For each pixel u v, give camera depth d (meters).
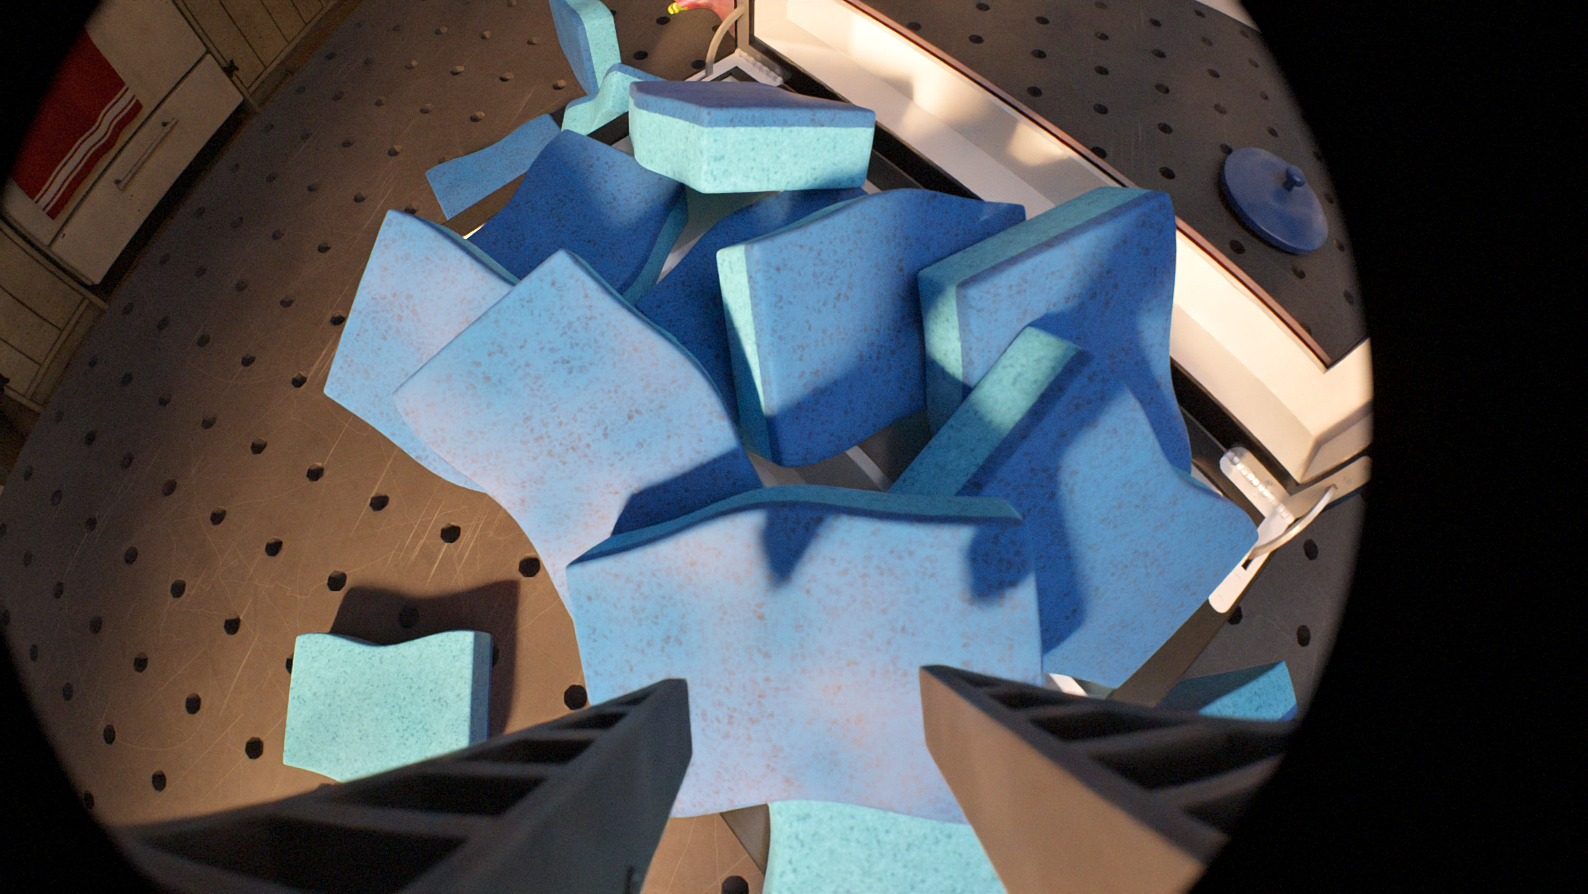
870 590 0.118
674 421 0.160
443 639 0.288
